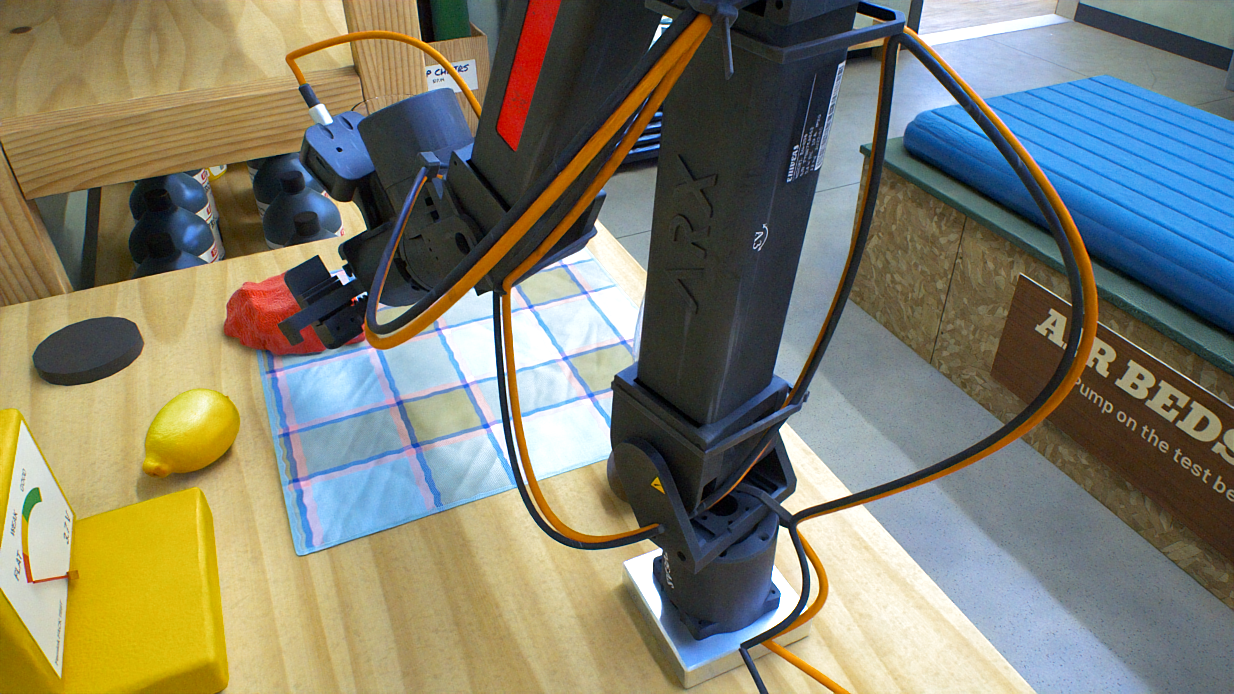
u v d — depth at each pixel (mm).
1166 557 1600
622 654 482
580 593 516
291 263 832
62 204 1359
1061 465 1781
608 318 748
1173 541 1578
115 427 642
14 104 797
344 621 502
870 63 3852
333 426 638
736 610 461
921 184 1939
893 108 3415
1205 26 3769
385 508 572
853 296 2297
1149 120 1916
